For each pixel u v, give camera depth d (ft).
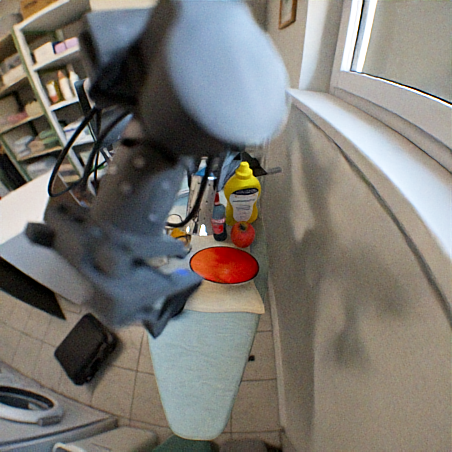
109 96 0.290
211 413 0.737
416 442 0.308
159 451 1.355
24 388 1.425
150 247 0.329
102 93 0.279
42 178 3.116
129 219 0.324
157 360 0.941
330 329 1.334
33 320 3.072
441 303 0.451
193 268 1.113
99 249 0.238
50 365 2.449
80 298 3.536
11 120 3.083
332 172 1.399
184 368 0.919
